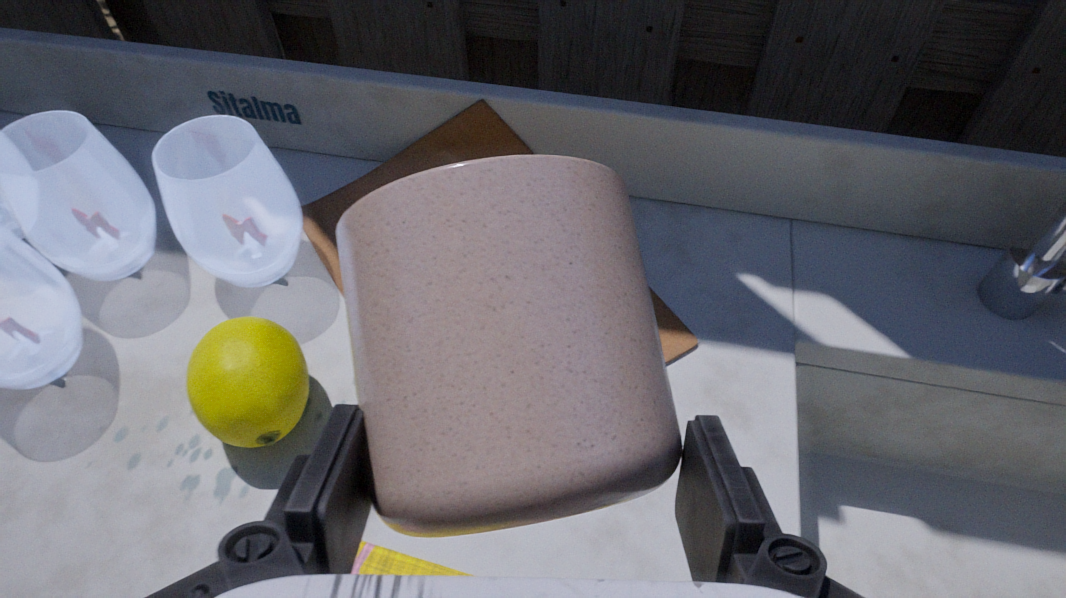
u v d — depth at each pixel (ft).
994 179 1.747
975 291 1.828
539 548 1.402
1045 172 1.702
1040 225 1.828
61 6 2.533
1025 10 1.955
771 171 1.866
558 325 0.484
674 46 2.196
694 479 0.523
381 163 2.126
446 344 0.479
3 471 1.492
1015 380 1.682
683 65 2.453
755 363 1.683
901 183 1.813
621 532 1.423
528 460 0.458
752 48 2.212
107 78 2.068
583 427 0.470
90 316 1.755
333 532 0.456
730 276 1.854
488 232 0.491
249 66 1.939
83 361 1.671
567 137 1.911
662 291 1.820
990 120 2.178
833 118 2.285
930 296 1.816
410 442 0.483
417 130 1.995
